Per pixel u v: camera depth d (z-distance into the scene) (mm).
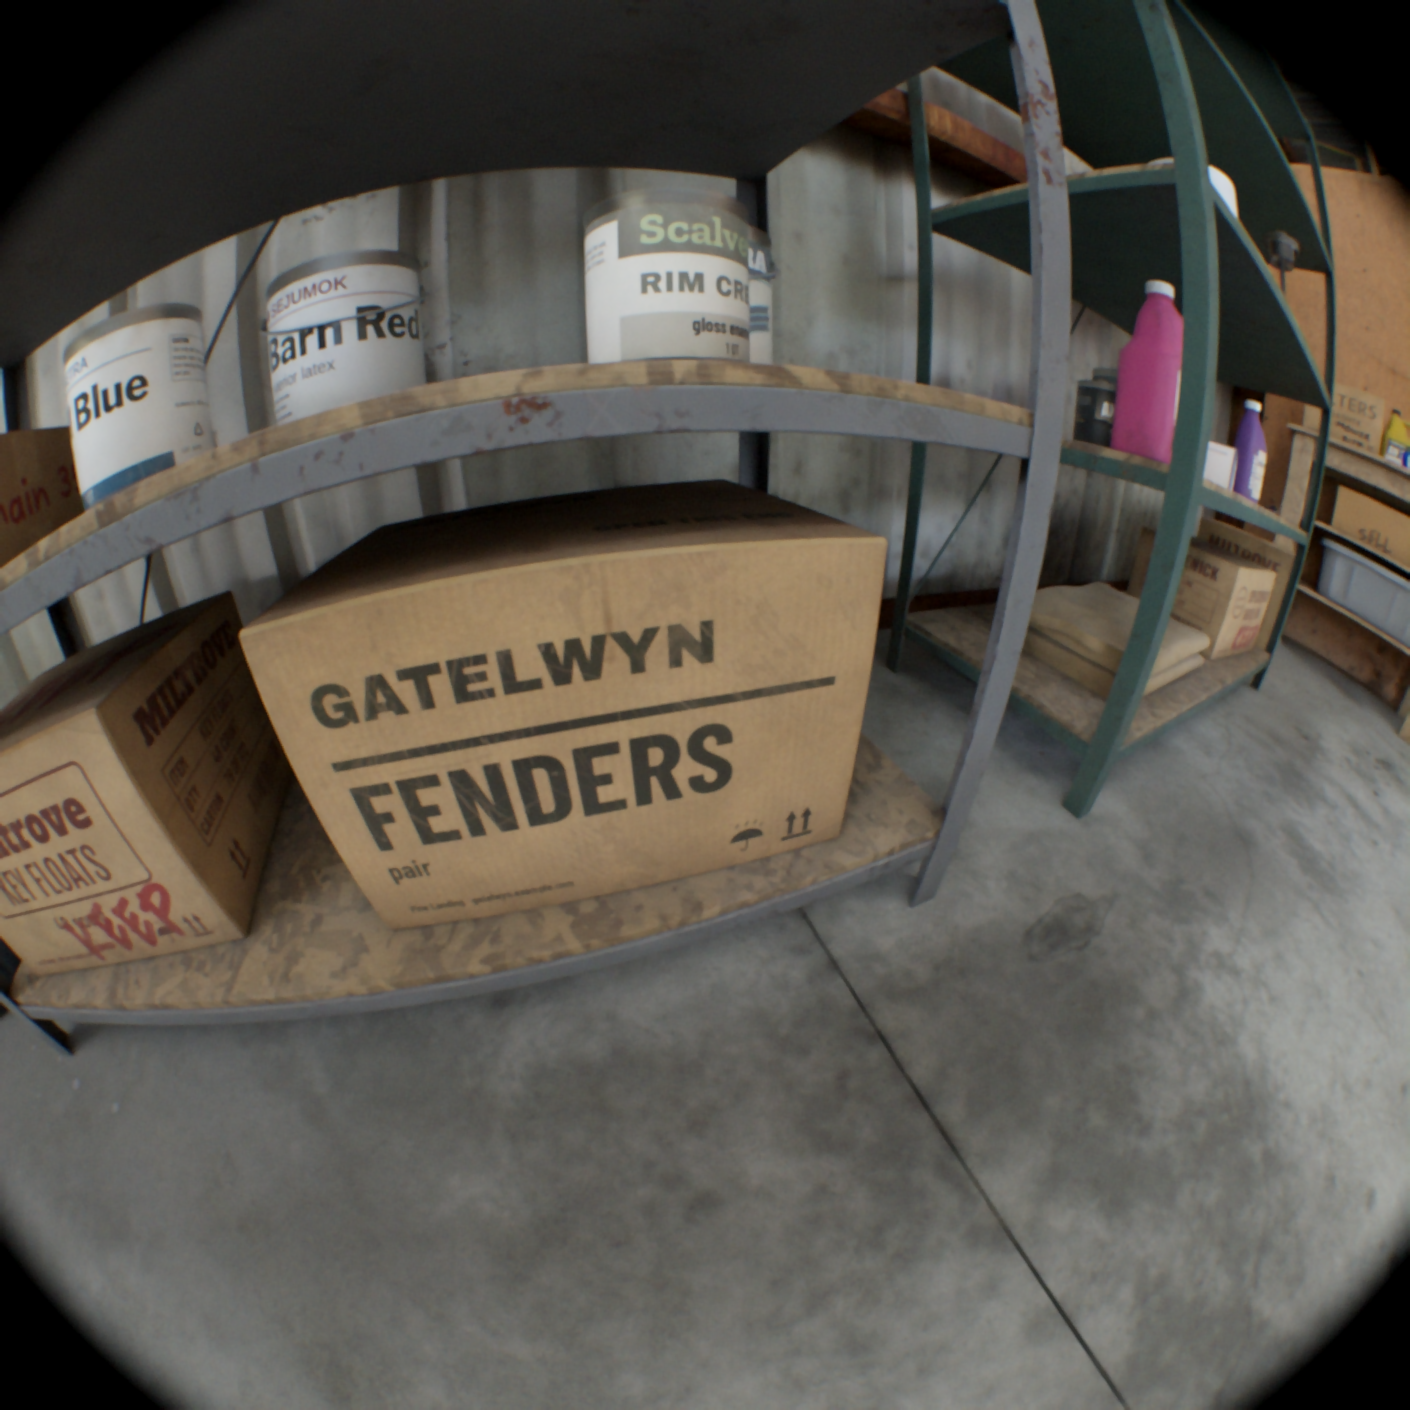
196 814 308
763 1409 132
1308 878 434
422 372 394
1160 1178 217
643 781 361
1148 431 459
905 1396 126
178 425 168
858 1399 131
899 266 778
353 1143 287
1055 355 239
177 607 646
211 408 500
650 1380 155
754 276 383
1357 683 1051
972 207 449
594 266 229
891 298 830
